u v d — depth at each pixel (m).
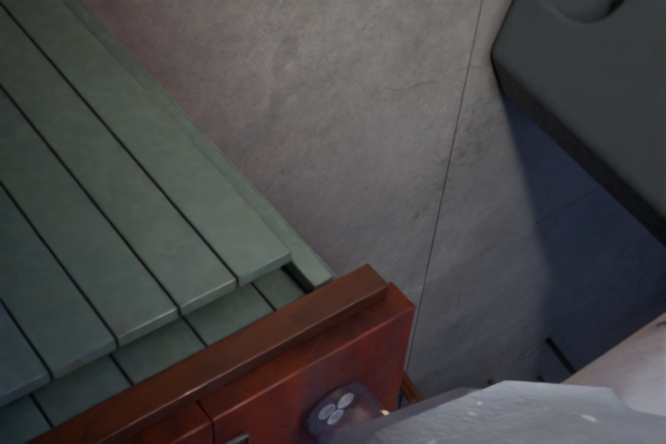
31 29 1.398
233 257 1.172
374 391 1.308
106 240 1.170
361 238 2.873
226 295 1.199
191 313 1.177
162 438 1.068
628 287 4.714
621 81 2.343
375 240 2.931
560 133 2.591
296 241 1.228
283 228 1.239
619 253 4.322
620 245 4.263
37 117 1.289
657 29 2.244
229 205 1.224
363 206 2.765
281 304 1.199
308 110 2.333
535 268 3.841
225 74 2.082
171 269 1.152
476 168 3.023
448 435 0.050
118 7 1.798
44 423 1.067
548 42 2.478
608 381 0.058
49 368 1.054
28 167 1.232
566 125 2.499
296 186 2.504
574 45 2.422
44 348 1.067
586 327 4.720
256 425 1.160
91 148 1.263
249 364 1.122
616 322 4.966
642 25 2.271
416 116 2.632
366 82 2.400
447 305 3.558
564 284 4.154
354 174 2.631
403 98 2.540
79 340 1.078
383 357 1.255
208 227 1.198
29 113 1.292
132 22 1.840
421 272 3.257
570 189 3.555
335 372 1.197
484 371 4.249
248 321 1.178
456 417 0.052
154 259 1.159
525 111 2.738
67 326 1.088
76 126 1.285
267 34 2.081
